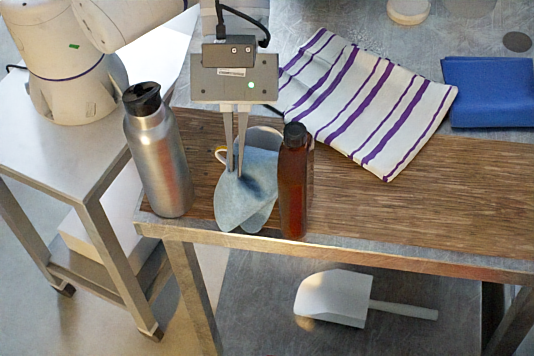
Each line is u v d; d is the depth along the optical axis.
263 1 0.939
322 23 1.313
